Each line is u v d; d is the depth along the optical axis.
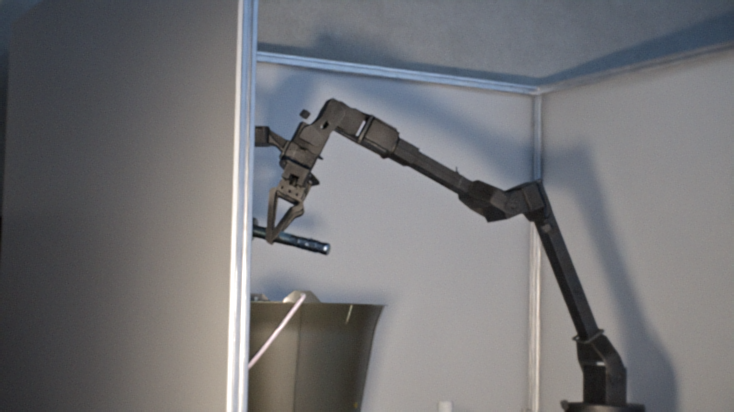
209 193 1.646
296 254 2.831
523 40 3.399
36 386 2.262
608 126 2.933
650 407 2.761
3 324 2.478
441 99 3.034
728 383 2.573
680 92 2.739
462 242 3.037
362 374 1.904
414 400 2.948
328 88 2.894
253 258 2.781
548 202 2.047
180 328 1.703
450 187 2.036
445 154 3.030
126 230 1.907
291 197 1.939
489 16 3.351
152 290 1.801
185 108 1.734
